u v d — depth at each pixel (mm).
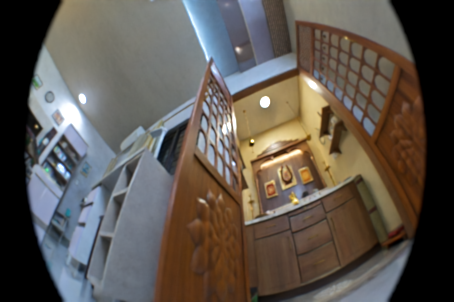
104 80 2154
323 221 1054
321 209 1116
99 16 1344
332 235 921
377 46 369
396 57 259
